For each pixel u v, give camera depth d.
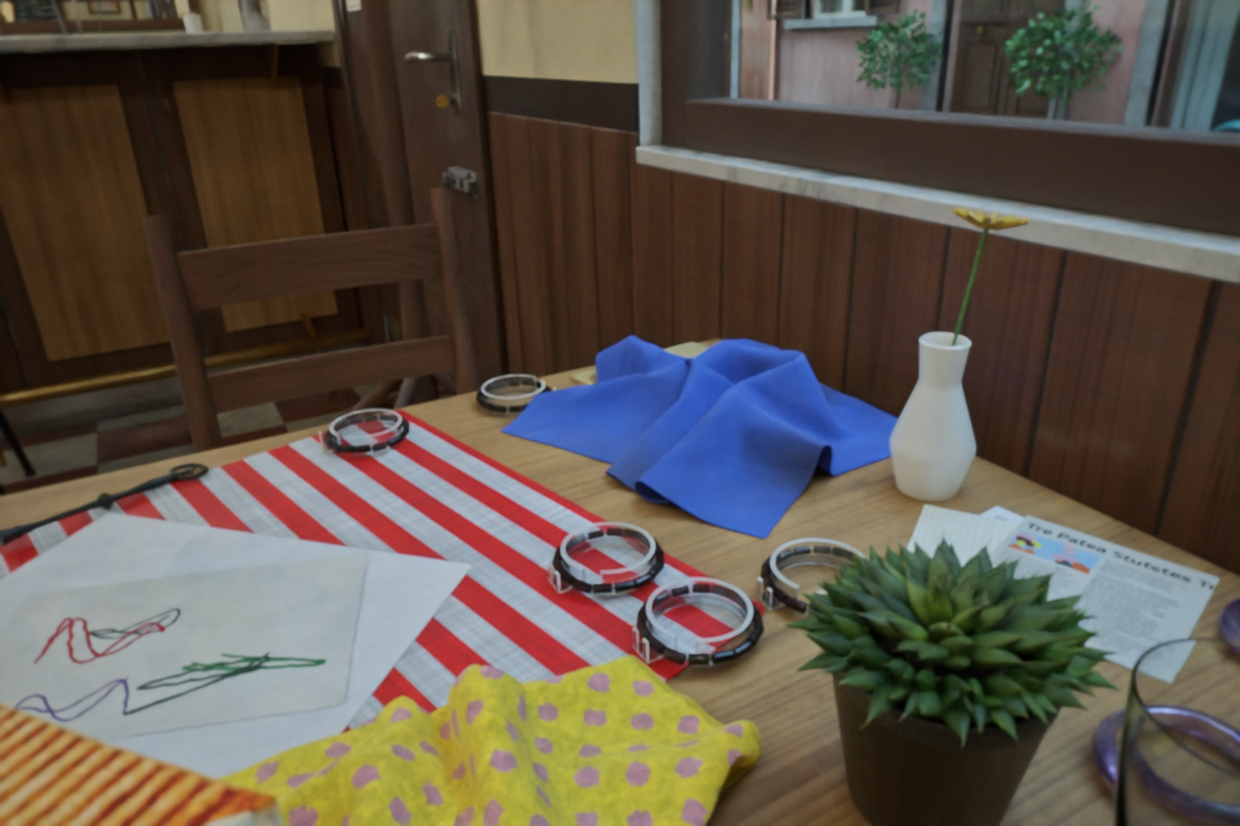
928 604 0.358
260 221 2.734
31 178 2.411
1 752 0.204
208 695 0.462
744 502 0.635
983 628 0.345
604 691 0.448
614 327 1.333
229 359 2.628
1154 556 0.558
